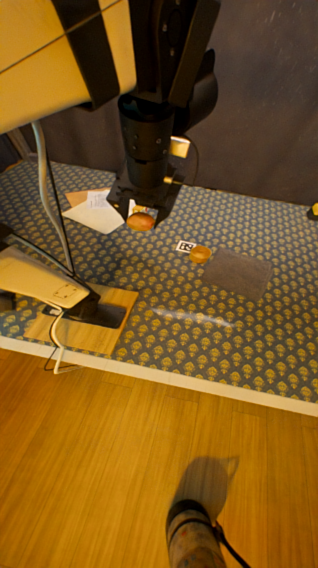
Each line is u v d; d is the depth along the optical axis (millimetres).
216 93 205
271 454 874
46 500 743
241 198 842
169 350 448
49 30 96
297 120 582
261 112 585
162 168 245
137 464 821
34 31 93
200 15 122
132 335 462
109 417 905
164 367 427
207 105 208
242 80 526
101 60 114
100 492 766
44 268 227
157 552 693
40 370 994
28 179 799
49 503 740
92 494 761
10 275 191
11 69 97
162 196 278
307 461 869
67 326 448
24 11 87
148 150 208
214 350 456
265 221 760
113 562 674
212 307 522
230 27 445
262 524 751
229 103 576
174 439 877
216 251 644
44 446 830
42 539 690
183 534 631
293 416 964
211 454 858
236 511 765
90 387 968
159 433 885
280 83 519
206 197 825
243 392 413
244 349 463
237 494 793
